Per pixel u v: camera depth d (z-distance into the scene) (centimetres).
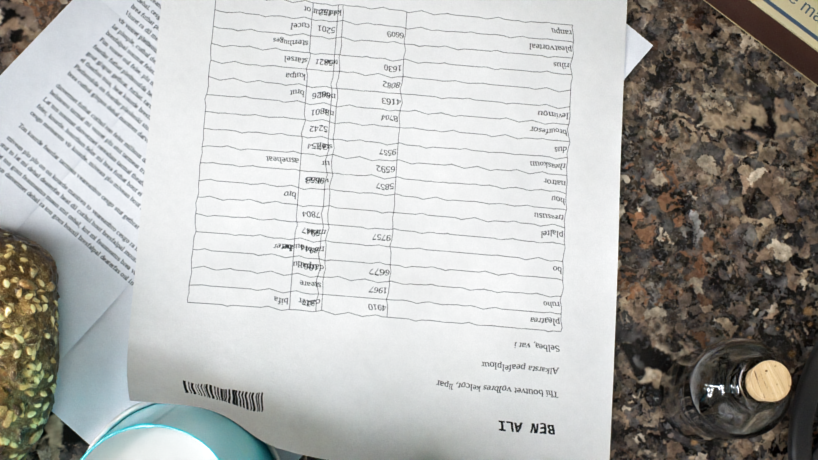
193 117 63.2
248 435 58.6
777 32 63.5
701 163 64.3
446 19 64.6
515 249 63.0
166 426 49.6
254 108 63.4
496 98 64.1
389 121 63.7
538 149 63.8
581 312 62.7
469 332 62.3
